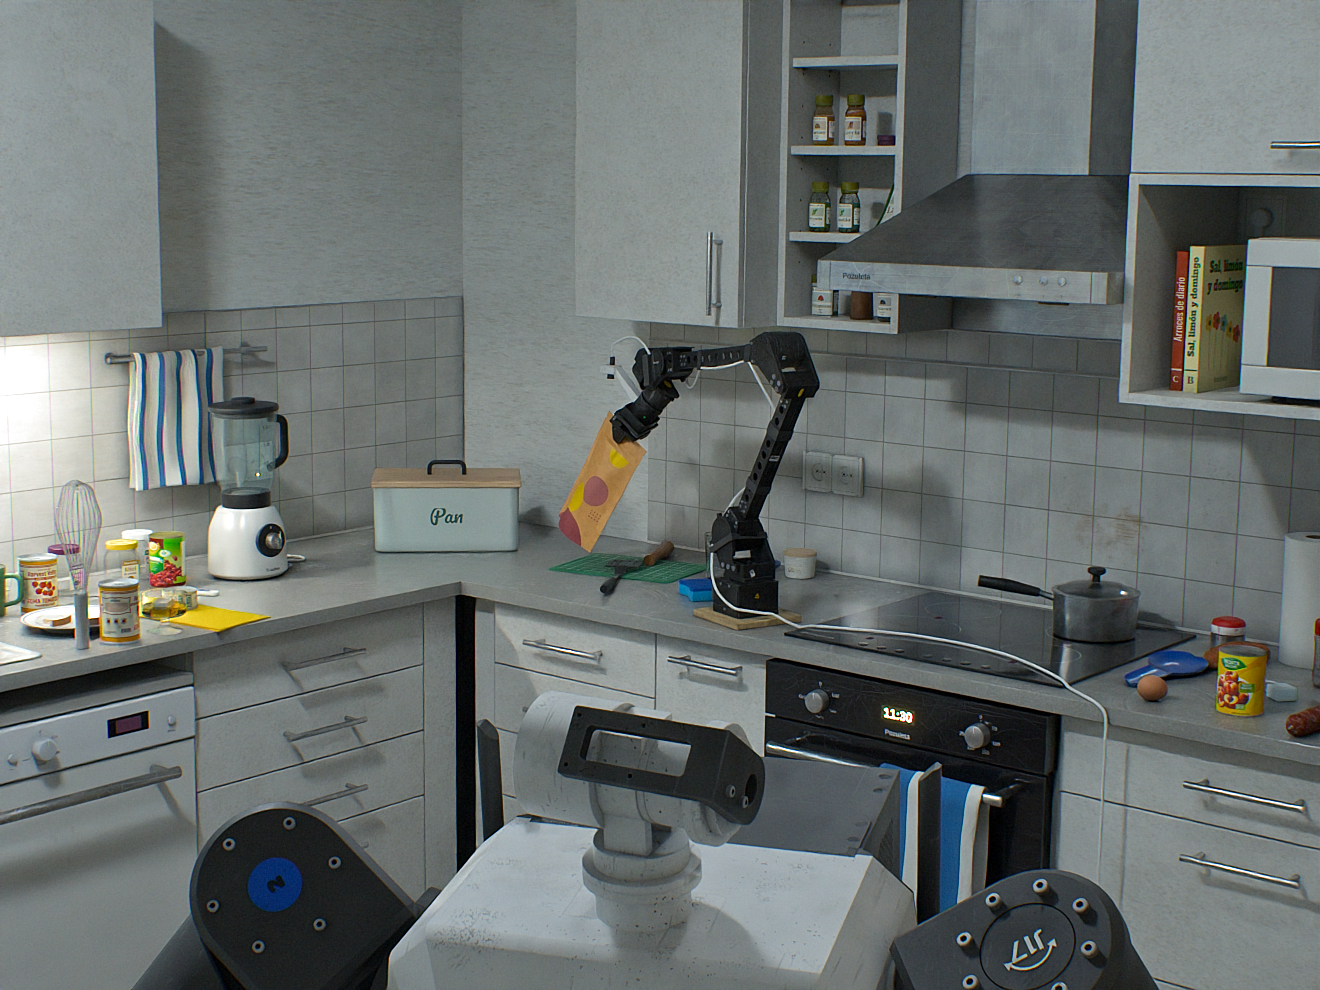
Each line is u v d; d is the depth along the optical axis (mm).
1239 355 3626
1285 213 3693
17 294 3766
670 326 4672
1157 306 3542
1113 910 1003
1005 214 3694
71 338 4242
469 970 1048
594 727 1027
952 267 3623
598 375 4844
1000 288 3565
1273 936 3265
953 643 3776
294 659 4050
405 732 4308
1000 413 4137
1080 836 3473
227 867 1123
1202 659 3630
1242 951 3303
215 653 3896
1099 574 3831
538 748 1044
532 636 4267
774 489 4532
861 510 4387
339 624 4131
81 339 4260
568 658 4207
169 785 3832
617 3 4244
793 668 3780
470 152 5032
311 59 4655
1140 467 3950
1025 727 3472
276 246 4637
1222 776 3291
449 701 4399
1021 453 4116
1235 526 3837
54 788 3637
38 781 3609
